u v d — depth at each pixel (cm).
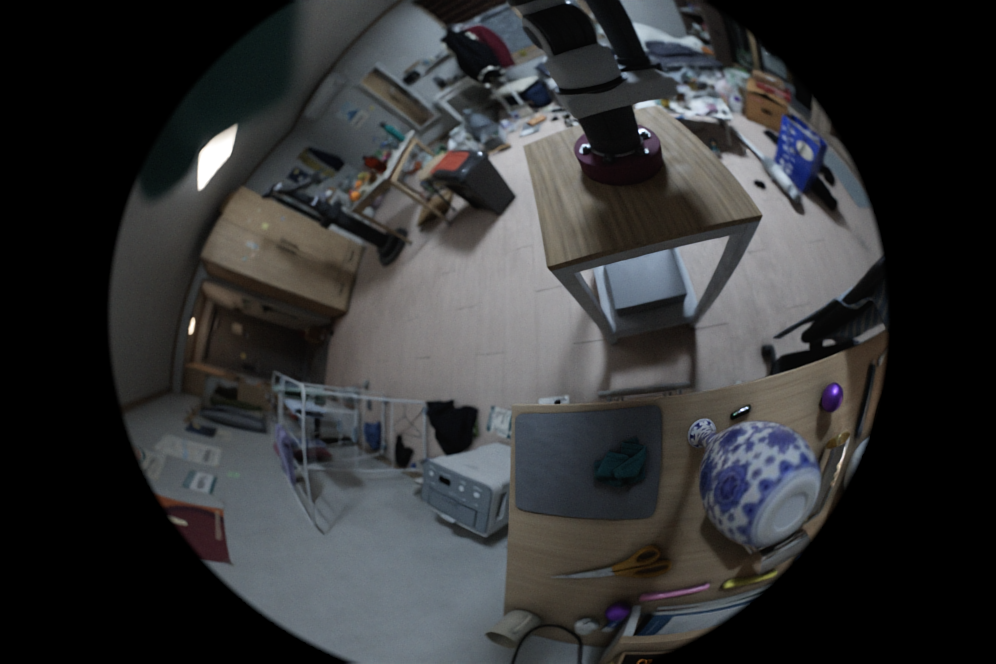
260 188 184.7
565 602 17.4
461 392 135.1
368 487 98.8
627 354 93.2
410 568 39.9
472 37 99.5
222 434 75.3
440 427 118.3
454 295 161.1
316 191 270.0
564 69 17.7
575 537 24.0
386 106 223.0
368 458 151.2
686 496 18.4
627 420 27.1
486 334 137.2
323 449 128.0
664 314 75.7
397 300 201.1
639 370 88.3
